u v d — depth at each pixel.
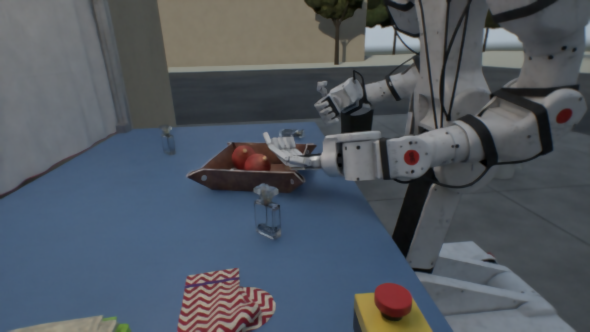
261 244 0.592
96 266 0.545
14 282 0.514
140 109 2.547
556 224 2.125
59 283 0.508
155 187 0.851
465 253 1.236
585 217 2.202
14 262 0.563
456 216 2.247
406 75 1.155
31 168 0.936
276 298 0.464
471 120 0.640
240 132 1.386
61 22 1.104
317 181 0.861
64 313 0.450
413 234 0.915
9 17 0.888
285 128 1.435
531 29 0.545
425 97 0.893
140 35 2.661
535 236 2.000
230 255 0.563
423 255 0.933
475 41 0.747
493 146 0.628
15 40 0.904
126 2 2.413
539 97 0.606
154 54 2.999
